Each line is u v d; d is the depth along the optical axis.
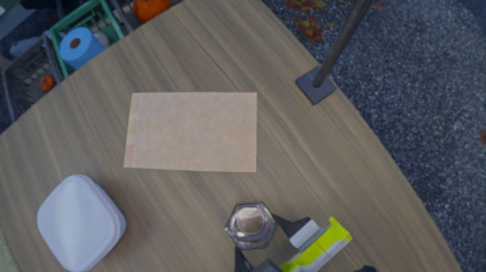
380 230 0.433
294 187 0.455
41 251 0.423
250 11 0.544
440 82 1.443
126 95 0.500
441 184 1.288
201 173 0.463
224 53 0.519
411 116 1.392
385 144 1.354
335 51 0.358
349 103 0.492
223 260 0.426
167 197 0.453
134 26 0.950
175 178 0.461
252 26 0.535
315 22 1.532
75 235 0.368
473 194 1.265
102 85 0.507
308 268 0.276
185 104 0.489
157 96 0.496
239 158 0.467
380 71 1.454
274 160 0.467
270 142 0.475
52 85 0.875
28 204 0.446
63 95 0.504
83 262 0.360
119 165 0.467
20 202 0.447
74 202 0.382
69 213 0.377
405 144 1.352
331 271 0.418
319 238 0.296
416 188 1.291
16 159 0.470
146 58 0.520
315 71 0.495
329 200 0.449
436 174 1.307
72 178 0.393
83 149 0.475
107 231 0.373
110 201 0.434
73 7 1.619
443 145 1.342
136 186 0.458
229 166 0.464
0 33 1.597
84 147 0.476
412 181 1.295
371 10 1.569
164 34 0.533
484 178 1.290
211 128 0.477
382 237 0.430
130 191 0.455
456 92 1.430
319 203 0.448
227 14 0.543
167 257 0.427
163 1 0.875
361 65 1.469
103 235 0.371
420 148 1.342
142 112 0.486
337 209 0.445
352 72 1.458
